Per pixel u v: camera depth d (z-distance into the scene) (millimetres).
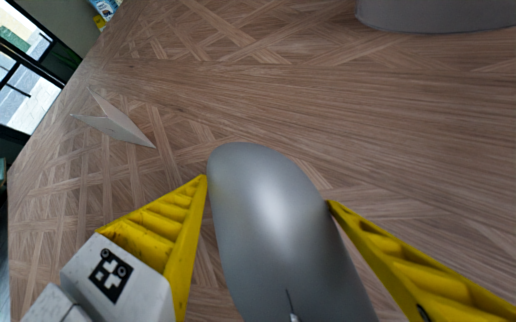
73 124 634
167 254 69
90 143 505
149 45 581
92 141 504
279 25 320
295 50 279
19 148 2167
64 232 392
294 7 319
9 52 1937
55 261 366
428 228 143
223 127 289
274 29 322
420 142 165
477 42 174
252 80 299
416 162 161
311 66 254
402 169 164
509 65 157
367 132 189
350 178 180
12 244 492
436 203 146
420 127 169
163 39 545
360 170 179
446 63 179
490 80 159
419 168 159
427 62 188
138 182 337
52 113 829
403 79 192
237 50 350
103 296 53
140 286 55
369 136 187
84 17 2385
